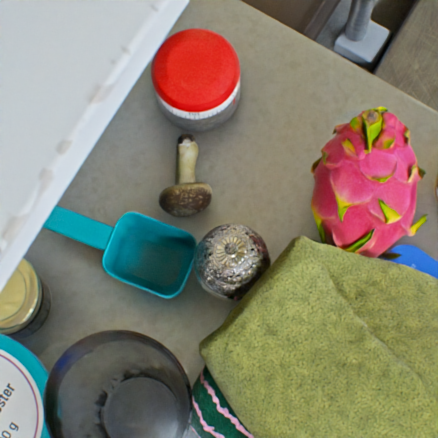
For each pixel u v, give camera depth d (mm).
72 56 276
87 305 839
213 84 806
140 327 834
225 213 850
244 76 871
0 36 277
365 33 1719
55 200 284
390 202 774
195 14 882
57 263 846
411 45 1713
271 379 744
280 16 1466
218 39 815
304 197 851
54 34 277
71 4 278
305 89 867
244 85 869
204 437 791
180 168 840
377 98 865
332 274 784
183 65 809
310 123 862
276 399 742
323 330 750
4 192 269
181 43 812
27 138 272
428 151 855
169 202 825
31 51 276
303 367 741
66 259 846
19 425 738
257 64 872
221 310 835
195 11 883
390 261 794
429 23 1719
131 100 869
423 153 855
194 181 838
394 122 765
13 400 742
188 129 857
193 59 809
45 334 835
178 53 811
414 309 770
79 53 276
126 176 857
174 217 850
